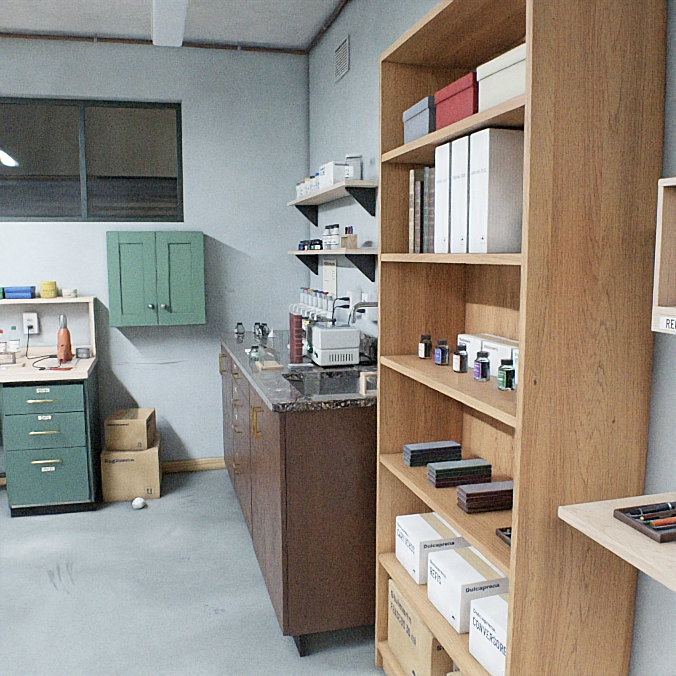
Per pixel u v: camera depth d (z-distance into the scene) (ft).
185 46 13.031
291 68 13.783
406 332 6.956
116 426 12.524
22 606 8.613
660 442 4.377
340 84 11.583
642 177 4.227
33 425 11.321
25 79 12.521
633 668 4.669
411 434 7.113
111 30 12.413
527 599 4.396
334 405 7.274
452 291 7.032
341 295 12.005
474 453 7.001
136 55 12.982
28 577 9.416
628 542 3.382
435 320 7.023
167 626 8.205
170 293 13.046
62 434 11.463
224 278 13.966
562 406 4.278
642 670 4.576
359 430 7.402
